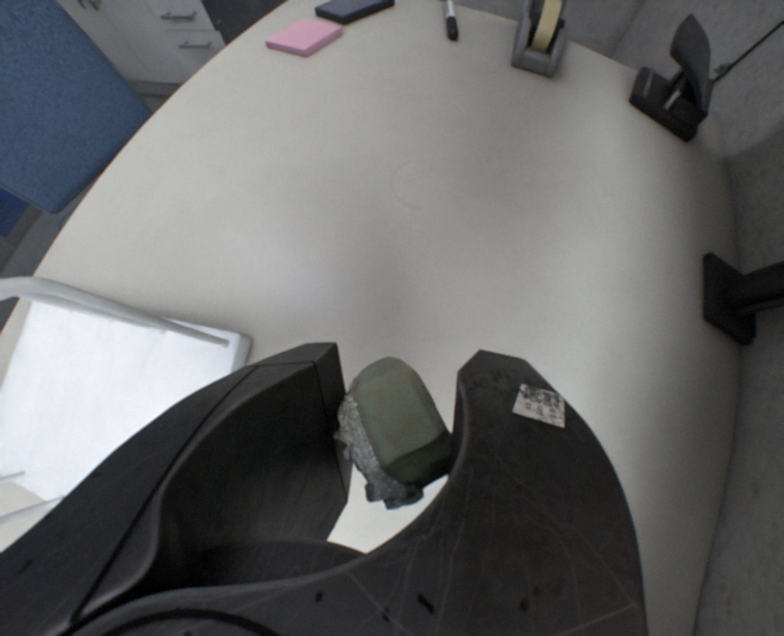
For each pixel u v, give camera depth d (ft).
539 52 0.811
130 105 1.766
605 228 0.698
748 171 0.702
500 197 0.724
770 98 0.699
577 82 0.867
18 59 1.190
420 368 0.618
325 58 0.902
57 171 1.662
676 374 0.596
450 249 0.687
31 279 0.207
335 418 0.300
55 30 1.203
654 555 0.492
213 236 0.715
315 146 0.782
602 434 0.571
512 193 0.727
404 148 0.772
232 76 0.898
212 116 0.840
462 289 0.661
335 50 0.916
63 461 0.520
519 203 0.719
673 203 0.724
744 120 0.758
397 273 0.674
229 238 0.711
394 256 0.686
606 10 2.097
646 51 1.646
